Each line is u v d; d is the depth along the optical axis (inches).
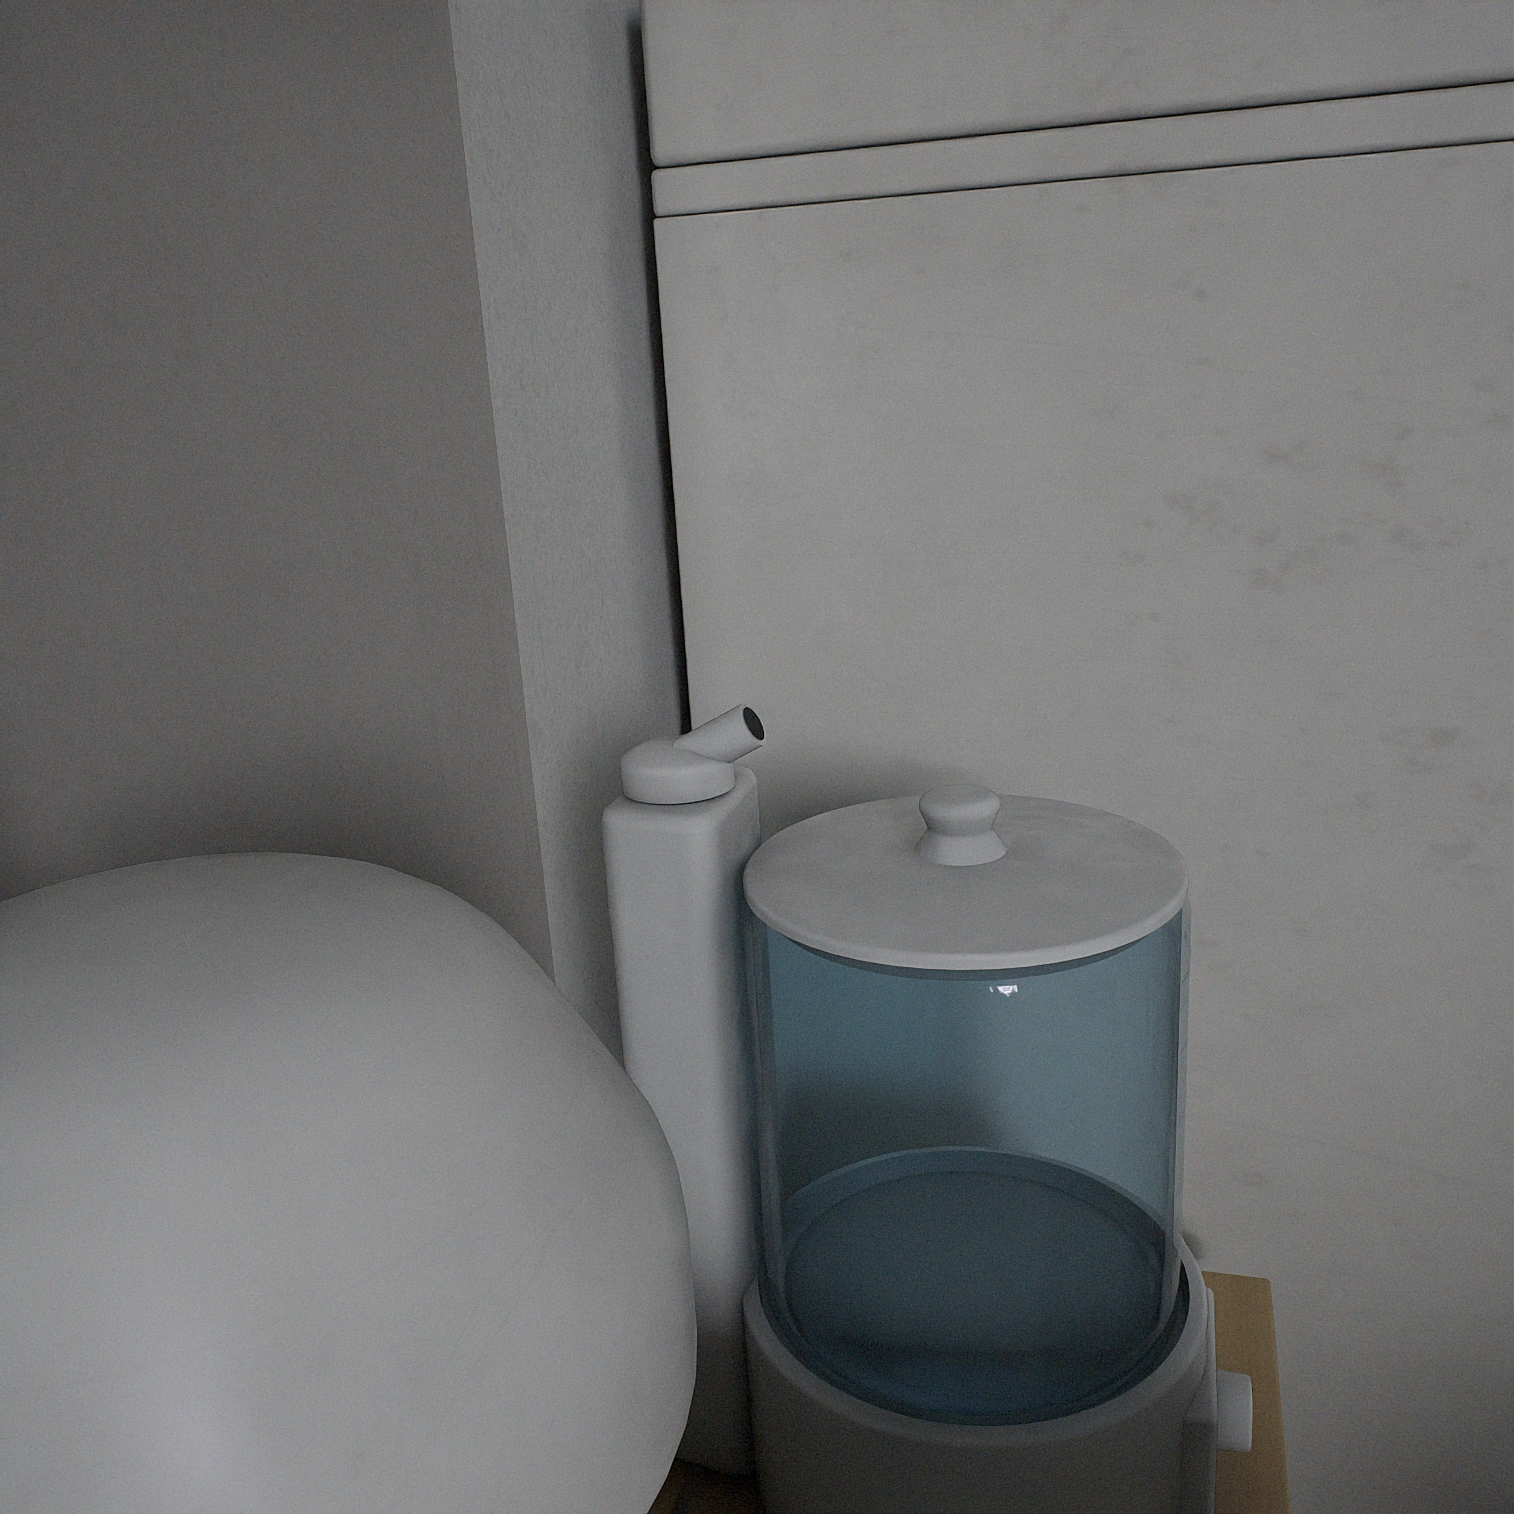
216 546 16.69
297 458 18.08
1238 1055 27.81
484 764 22.92
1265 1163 28.29
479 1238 7.29
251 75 16.99
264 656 17.59
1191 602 25.61
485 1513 6.91
